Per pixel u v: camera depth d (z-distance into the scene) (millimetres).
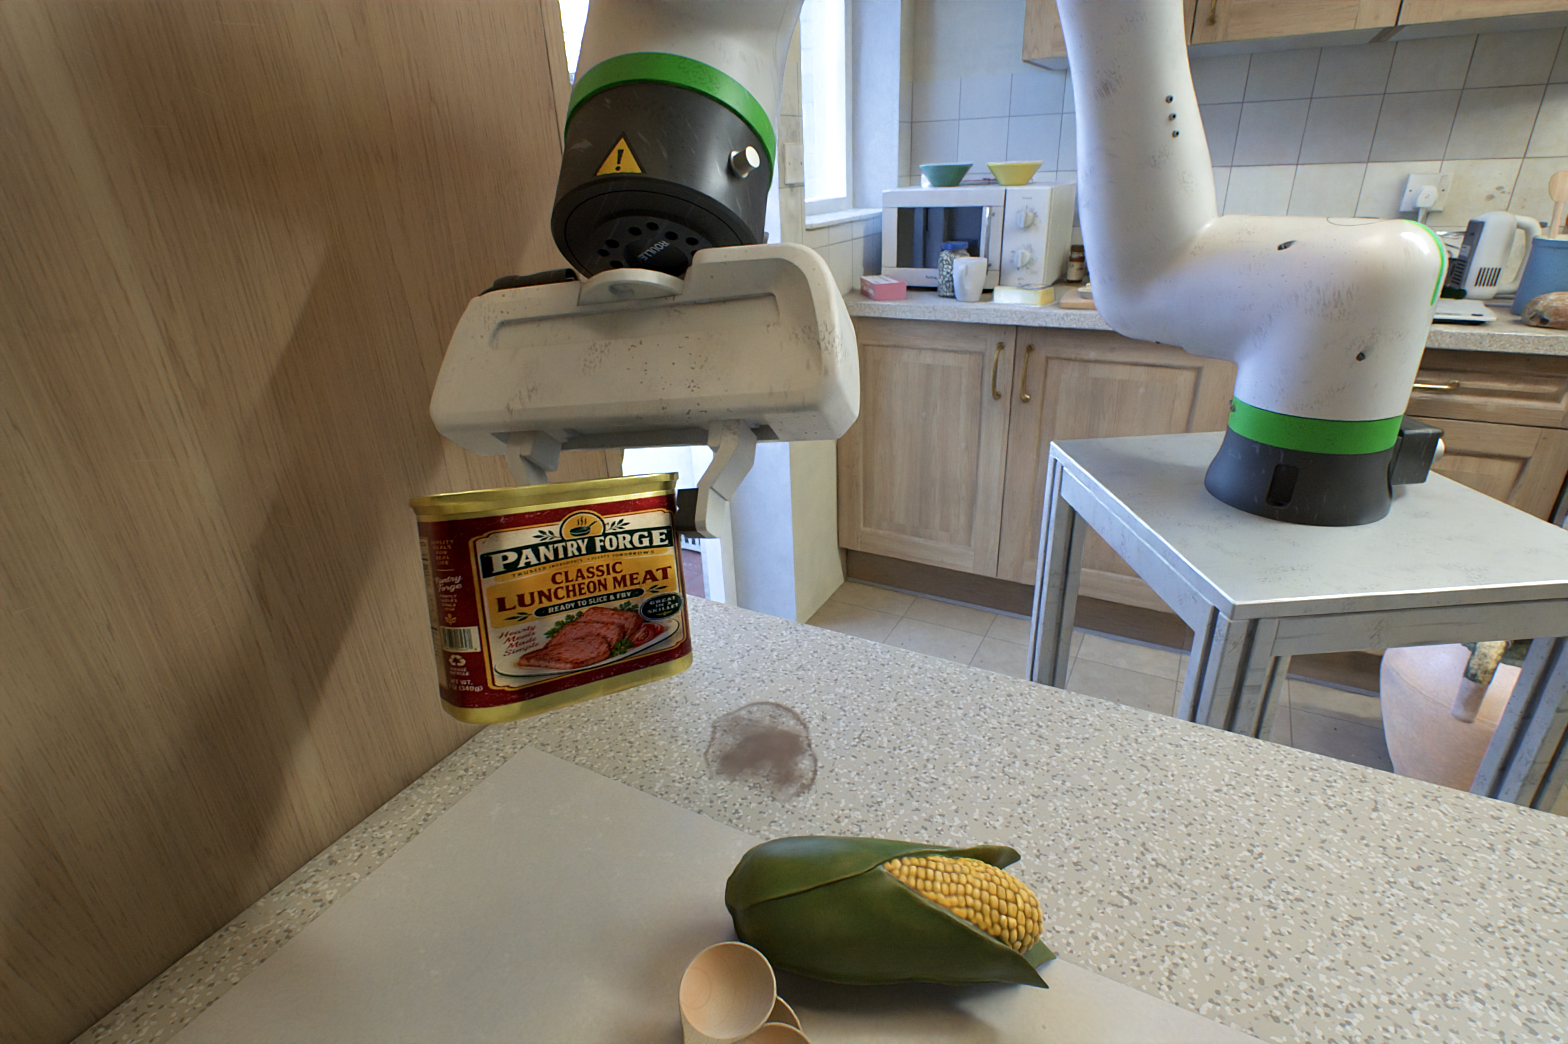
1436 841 423
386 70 405
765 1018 313
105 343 322
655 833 445
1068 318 1850
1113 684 2023
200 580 368
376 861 437
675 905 401
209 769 386
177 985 374
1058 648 1017
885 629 2298
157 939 378
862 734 519
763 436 344
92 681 337
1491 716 1371
